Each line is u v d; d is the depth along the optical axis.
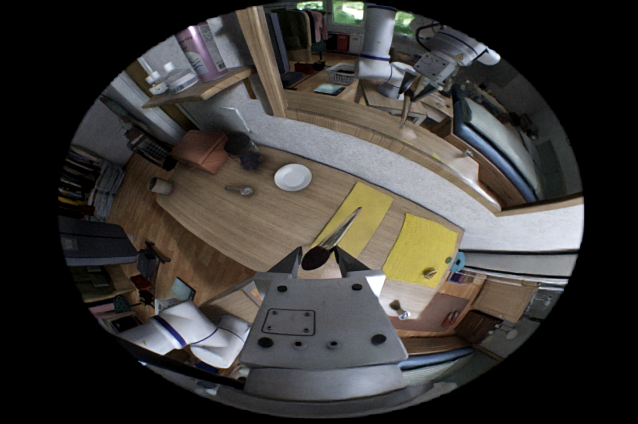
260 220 0.431
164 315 0.200
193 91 0.118
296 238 0.422
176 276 1.026
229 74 0.127
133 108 0.328
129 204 1.182
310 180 0.435
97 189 0.731
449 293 1.033
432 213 0.445
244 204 0.441
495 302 0.639
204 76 0.106
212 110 0.342
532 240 0.187
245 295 0.490
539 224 0.133
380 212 0.438
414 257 0.411
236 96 0.253
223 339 0.277
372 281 0.102
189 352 0.671
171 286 0.988
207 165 0.404
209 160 0.400
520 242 0.251
